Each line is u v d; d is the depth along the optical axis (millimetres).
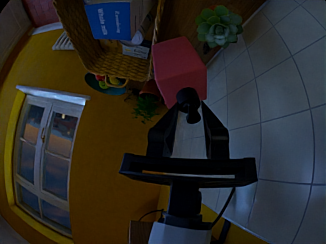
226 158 108
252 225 129
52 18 592
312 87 76
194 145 432
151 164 123
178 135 635
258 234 108
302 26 56
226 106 291
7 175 386
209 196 274
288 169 108
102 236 601
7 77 431
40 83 630
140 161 126
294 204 78
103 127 755
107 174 713
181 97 168
